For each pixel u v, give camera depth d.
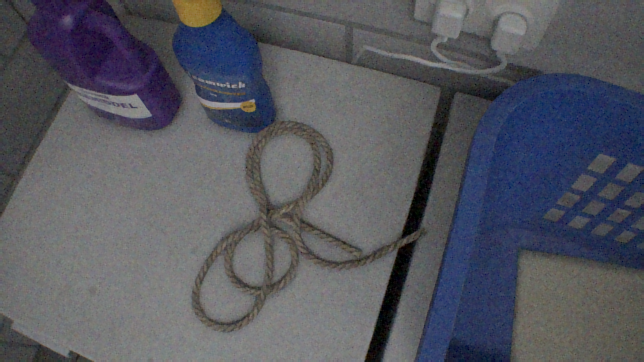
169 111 0.690
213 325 0.585
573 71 0.615
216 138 0.697
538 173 0.503
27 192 0.683
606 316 0.560
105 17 0.523
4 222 0.666
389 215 0.636
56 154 0.705
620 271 0.580
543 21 0.491
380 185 0.653
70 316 0.607
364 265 0.613
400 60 0.738
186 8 0.463
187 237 0.641
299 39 0.777
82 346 0.591
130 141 0.705
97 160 0.696
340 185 0.657
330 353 0.573
